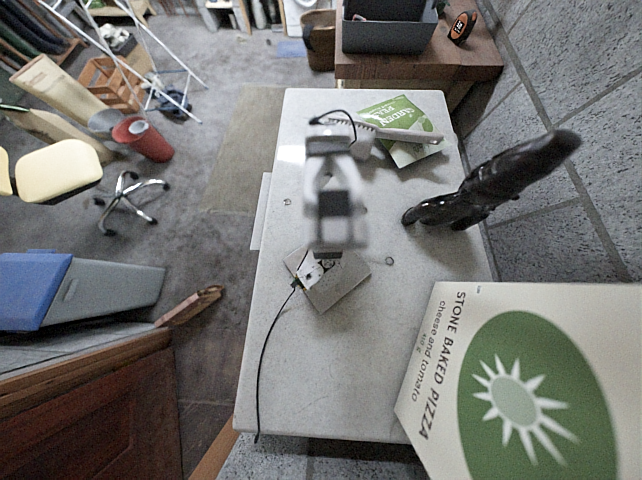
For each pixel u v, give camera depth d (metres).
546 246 0.416
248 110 1.699
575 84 0.378
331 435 0.283
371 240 0.387
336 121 0.421
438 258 0.372
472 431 0.176
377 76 0.573
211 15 2.044
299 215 0.410
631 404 0.108
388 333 0.328
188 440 0.926
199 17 2.270
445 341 0.260
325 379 0.307
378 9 0.575
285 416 0.291
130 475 0.700
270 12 2.120
